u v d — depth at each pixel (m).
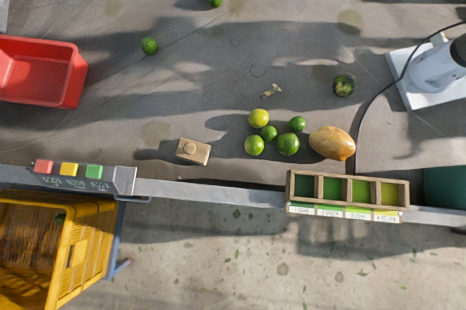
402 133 0.502
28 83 0.515
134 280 1.105
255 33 0.543
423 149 0.495
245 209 1.164
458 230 1.108
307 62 0.530
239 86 0.519
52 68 0.521
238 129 0.502
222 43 0.538
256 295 1.095
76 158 0.490
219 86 0.519
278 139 0.463
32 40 0.469
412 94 0.499
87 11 0.552
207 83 0.521
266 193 0.409
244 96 0.515
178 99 0.514
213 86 0.519
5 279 0.815
